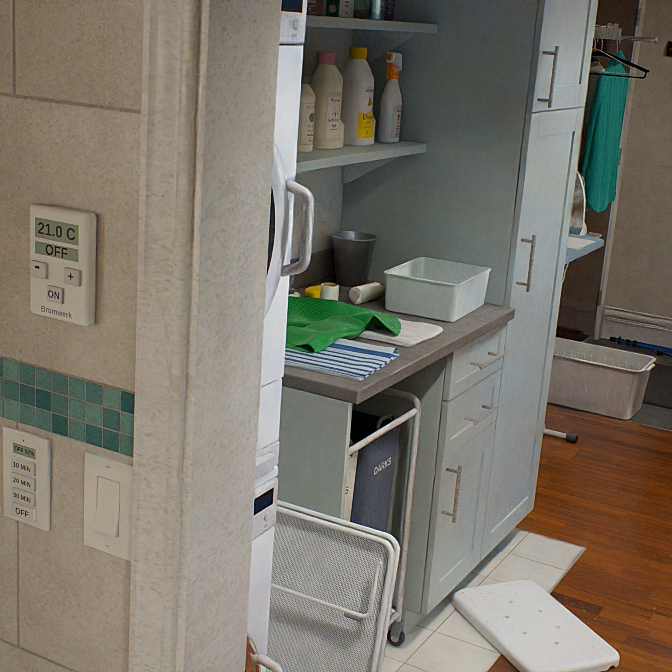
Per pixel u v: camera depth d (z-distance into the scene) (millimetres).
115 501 1257
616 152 5156
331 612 2515
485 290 3250
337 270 3373
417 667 3069
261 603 2159
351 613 2467
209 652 1306
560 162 3462
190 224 1132
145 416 1198
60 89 1182
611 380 5146
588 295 6229
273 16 1170
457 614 3359
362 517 2888
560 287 3690
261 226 1228
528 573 3645
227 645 1341
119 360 1219
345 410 2461
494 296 3292
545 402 3794
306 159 2736
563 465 4580
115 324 1211
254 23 1142
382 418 2866
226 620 1327
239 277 1209
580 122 3537
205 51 1083
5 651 1411
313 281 3381
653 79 6139
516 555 3765
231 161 1153
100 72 1152
